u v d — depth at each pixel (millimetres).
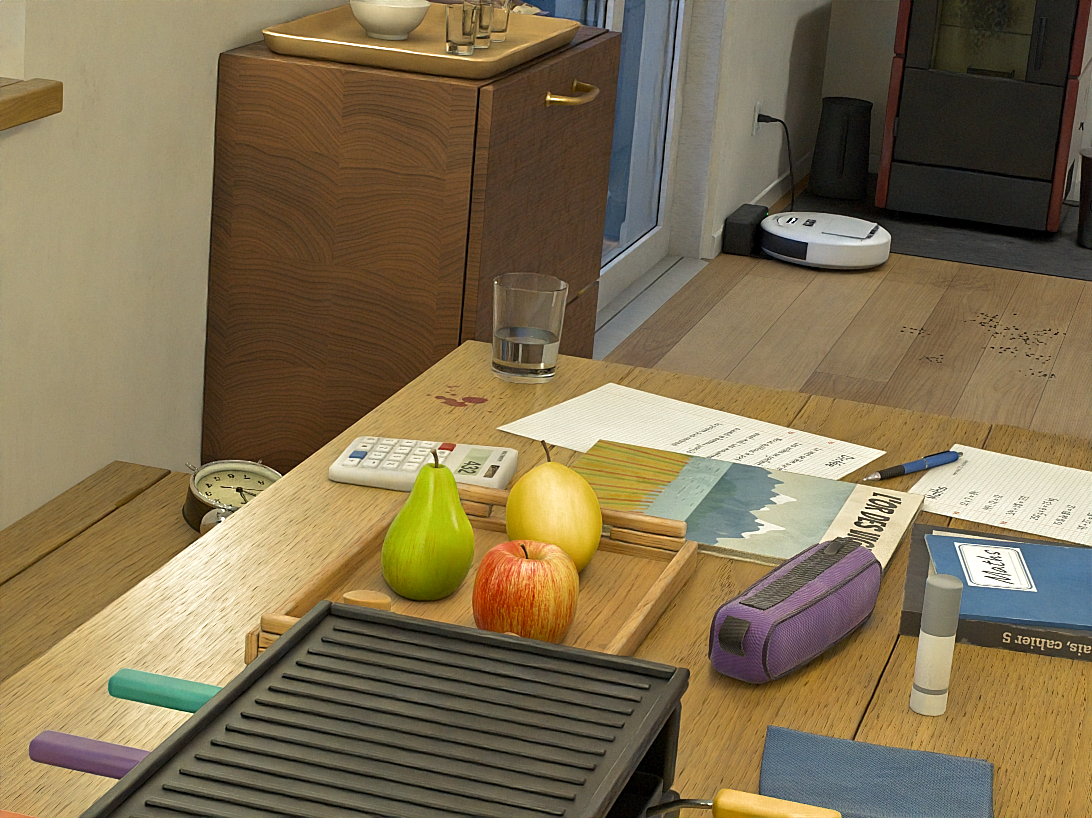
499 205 3120
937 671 1706
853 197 7170
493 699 1402
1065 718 1732
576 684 1432
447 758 1328
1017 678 1796
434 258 3093
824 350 5549
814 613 1768
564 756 1342
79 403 2880
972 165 6834
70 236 2789
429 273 3100
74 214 2790
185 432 3199
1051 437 2390
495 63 3070
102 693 1637
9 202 2636
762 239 6367
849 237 6290
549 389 2404
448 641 1484
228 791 1268
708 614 1866
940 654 1702
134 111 2898
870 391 5259
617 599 1864
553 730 1374
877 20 7495
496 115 3045
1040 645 1841
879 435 2349
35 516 2783
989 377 5447
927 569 1944
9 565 2634
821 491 2142
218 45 3103
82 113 2769
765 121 6610
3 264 2645
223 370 3216
